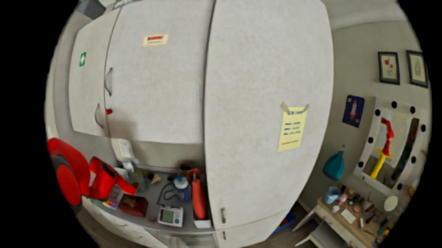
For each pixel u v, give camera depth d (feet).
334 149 3.032
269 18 0.776
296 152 1.216
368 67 1.699
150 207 1.269
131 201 1.032
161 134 1.157
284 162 1.189
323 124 1.289
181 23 0.943
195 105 1.216
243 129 0.930
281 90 0.958
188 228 1.135
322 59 1.056
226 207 1.117
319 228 1.596
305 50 0.954
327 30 1.010
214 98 0.807
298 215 3.309
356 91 2.271
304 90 1.045
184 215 1.388
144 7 0.691
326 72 1.117
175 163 2.505
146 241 0.919
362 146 1.977
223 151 0.921
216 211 1.093
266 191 1.240
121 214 0.723
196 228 1.177
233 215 1.208
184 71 1.099
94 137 1.144
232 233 1.409
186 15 0.930
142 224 0.818
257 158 1.046
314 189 3.492
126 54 0.804
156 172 2.321
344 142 2.671
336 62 2.875
